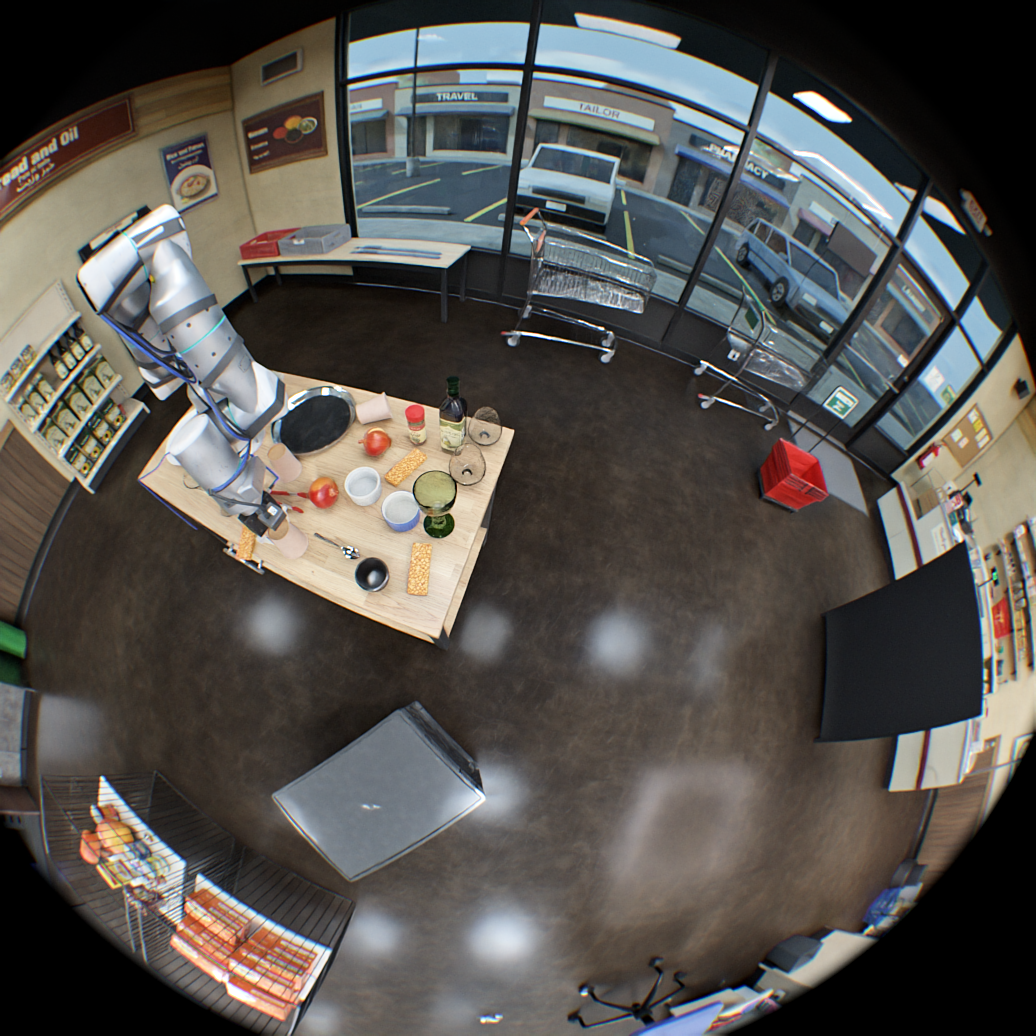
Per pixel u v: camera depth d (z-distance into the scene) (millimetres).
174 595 1282
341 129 1520
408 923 606
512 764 1123
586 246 4124
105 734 709
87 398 1295
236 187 1853
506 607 1488
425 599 707
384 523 790
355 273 2850
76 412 1164
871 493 2190
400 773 769
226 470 494
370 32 1014
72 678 777
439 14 823
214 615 1282
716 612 1519
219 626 1260
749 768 1045
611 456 1990
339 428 924
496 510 1738
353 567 727
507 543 1650
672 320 2402
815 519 1910
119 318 274
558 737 1194
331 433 913
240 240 2337
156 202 1154
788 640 1425
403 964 411
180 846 522
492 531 1676
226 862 581
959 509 1070
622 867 819
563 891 759
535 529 1701
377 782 743
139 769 698
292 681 1202
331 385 1018
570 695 1296
